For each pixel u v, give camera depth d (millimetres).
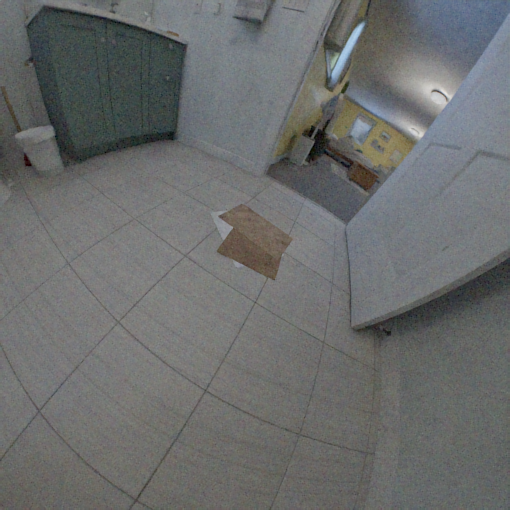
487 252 181
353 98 3872
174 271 497
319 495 185
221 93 870
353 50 936
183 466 196
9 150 421
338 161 4803
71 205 499
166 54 632
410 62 1047
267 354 422
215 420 280
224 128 1050
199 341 393
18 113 361
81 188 575
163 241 554
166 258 516
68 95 399
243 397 332
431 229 375
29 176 495
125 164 802
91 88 469
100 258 428
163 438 223
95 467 133
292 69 613
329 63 991
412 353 398
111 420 208
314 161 2656
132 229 539
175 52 661
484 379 151
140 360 313
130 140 947
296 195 1194
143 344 340
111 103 612
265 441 270
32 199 433
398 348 466
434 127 441
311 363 435
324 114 1539
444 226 326
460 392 188
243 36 561
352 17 381
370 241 717
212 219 709
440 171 381
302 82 672
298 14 394
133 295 404
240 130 1015
